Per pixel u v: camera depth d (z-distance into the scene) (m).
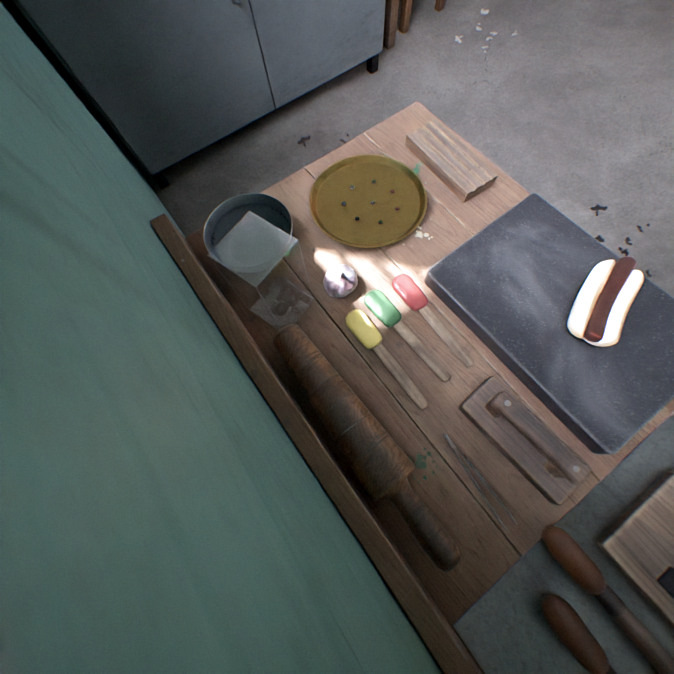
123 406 0.126
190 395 0.200
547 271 0.530
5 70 0.340
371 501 0.457
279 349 0.498
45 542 0.069
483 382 0.502
